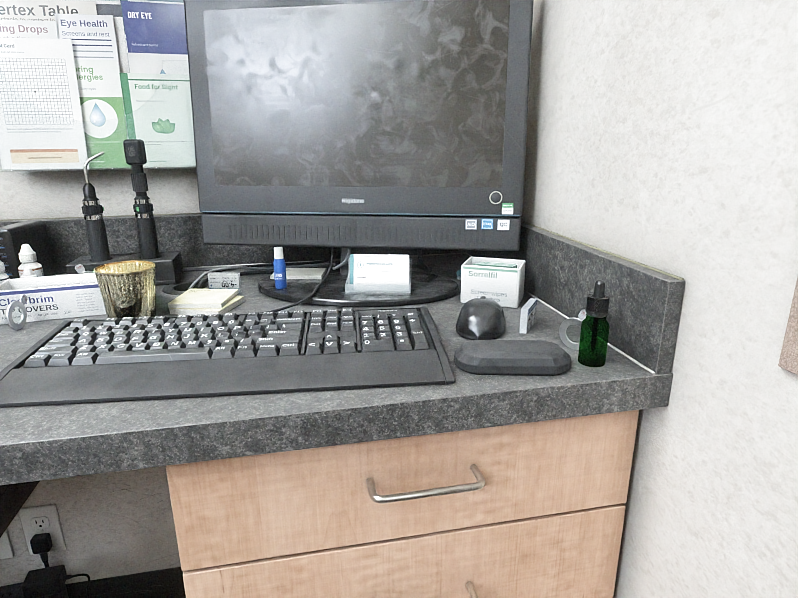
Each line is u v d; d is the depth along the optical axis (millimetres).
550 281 774
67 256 980
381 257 817
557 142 767
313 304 796
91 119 897
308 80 802
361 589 592
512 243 812
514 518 607
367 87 792
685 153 525
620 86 617
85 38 873
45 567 1142
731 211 475
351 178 824
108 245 908
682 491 562
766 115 435
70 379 535
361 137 808
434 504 579
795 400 427
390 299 785
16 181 945
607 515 635
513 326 704
